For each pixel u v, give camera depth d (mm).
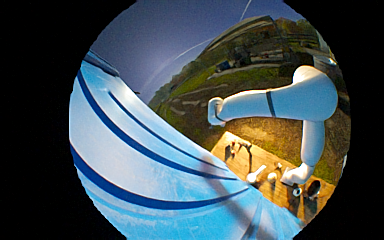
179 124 3810
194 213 62
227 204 108
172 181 93
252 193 253
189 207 69
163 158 134
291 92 74
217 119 269
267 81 1901
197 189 114
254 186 464
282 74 1580
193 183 125
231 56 3495
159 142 173
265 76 2082
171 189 76
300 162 528
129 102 171
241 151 758
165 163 134
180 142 320
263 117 1403
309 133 97
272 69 2055
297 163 561
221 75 4940
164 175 92
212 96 3472
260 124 1368
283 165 412
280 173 392
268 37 3255
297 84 60
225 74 4610
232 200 146
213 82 4791
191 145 427
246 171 598
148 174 69
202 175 205
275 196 293
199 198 91
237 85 2798
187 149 308
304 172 132
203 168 239
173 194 69
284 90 84
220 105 283
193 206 74
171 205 54
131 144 90
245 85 2459
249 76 2699
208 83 5401
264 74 2149
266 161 539
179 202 63
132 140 93
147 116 240
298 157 594
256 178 482
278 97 98
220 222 51
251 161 630
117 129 72
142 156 87
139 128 138
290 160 670
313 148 79
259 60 3230
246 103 166
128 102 164
